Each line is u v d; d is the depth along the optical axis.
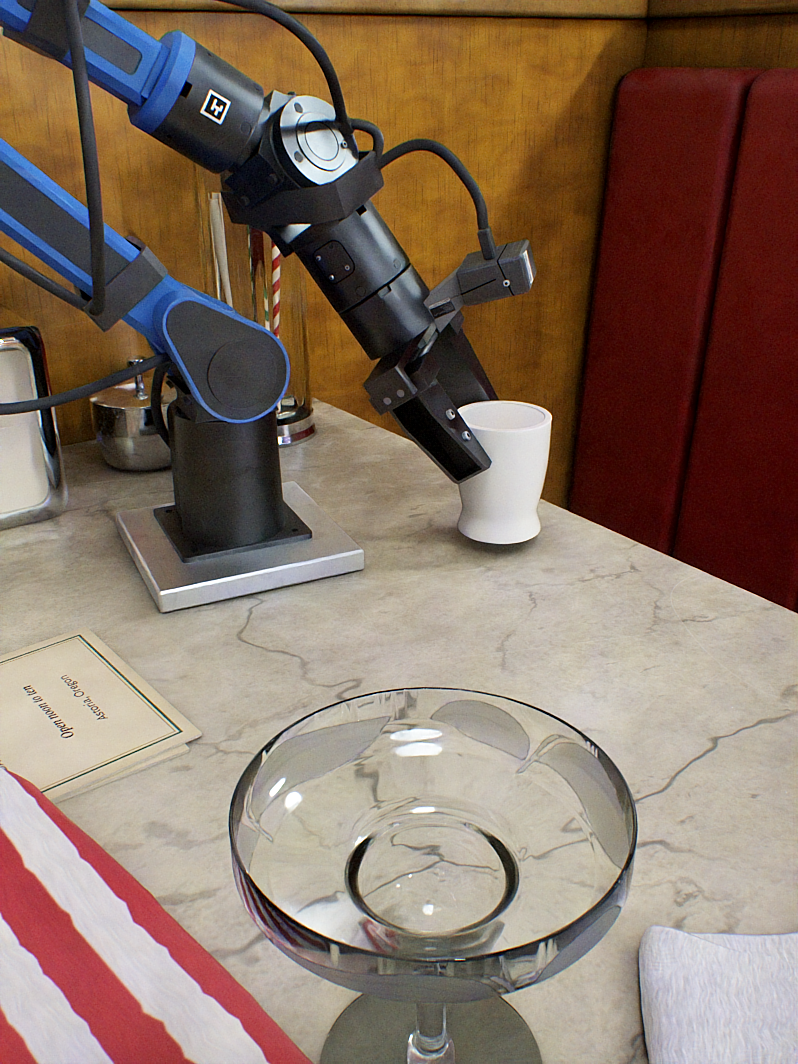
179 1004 0.357
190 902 0.416
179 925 0.398
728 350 1.101
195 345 0.600
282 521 0.699
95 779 0.483
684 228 1.116
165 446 0.838
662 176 1.126
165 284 0.598
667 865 0.433
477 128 1.072
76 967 0.377
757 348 1.072
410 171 1.039
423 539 0.728
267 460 0.667
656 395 1.192
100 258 0.489
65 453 0.893
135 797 0.476
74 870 0.413
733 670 0.569
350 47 0.954
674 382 1.167
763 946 0.388
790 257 1.022
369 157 0.618
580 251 1.222
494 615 0.628
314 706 0.541
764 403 1.078
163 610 0.631
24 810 0.432
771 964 0.375
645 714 0.532
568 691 0.552
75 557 0.706
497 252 0.633
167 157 0.885
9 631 0.615
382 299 0.633
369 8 0.938
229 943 0.397
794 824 0.455
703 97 1.066
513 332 1.200
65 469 0.858
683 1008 0.354
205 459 0.651
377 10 0.944
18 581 0.674
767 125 1.015
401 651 0.591
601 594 0.651
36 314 0.863
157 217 0.897
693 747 0.506
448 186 1.074
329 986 0.378
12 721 0.526
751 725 0.523
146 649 0.595
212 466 0.652
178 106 0.563
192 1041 0.340
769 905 0.412
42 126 0.816
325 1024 0.363
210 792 0.478
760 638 0.600
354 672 0.571
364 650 0.592
